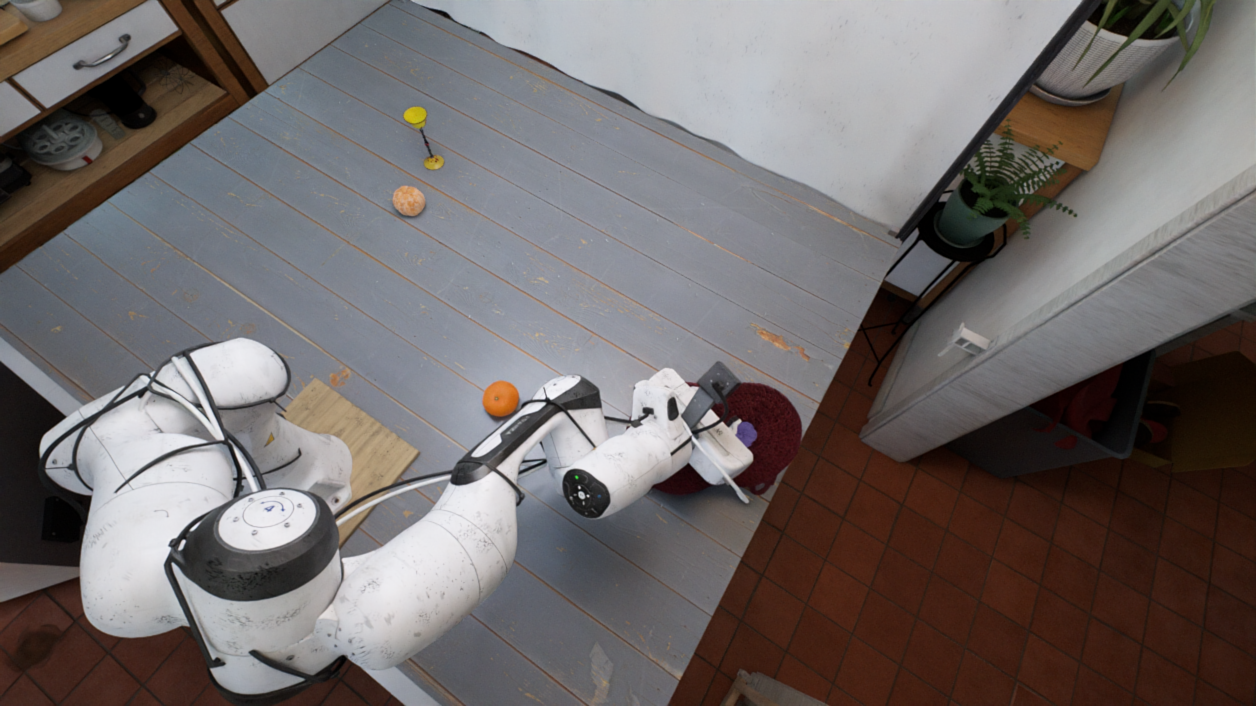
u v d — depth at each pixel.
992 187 1.336
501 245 1.201
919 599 1.686
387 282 1.150
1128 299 0.968
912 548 1.753
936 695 1.575
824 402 1.970
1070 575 1.731
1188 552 1.773
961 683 1.590
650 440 0.705
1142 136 1.173
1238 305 0.876
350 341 1.086
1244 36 1.014
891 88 1.013
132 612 0.436
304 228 1.206
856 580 1.708
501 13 1.419
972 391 1.384
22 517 1.443
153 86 1.863
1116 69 1.253
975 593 1.699
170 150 1.787
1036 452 1.626
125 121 1.747
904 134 1.062
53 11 1.421
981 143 0.973
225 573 0.405
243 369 0.637
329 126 1.347
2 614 1.603
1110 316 1.013
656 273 1.179
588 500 0.649
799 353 1.102
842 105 1.099
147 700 1.519
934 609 1.675
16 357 1.054
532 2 1.345
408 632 0.469
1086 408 1.502
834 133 1.158
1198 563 1.758
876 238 1.238
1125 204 1.076
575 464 0.660
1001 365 1.259
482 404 1.034
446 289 1.146
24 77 1.415
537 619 0.874
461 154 1.318
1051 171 1.394
